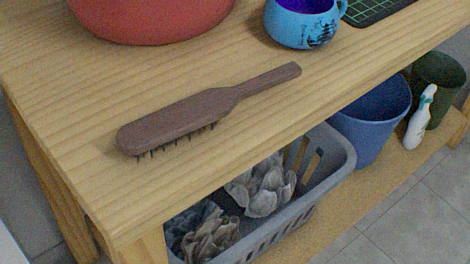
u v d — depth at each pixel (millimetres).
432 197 1634
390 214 1583
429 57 1557
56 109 601
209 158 560
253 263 1256
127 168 546
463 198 1633
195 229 1205
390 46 717
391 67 708
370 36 730
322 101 630
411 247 1500
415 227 1551
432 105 1491
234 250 993
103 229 502
